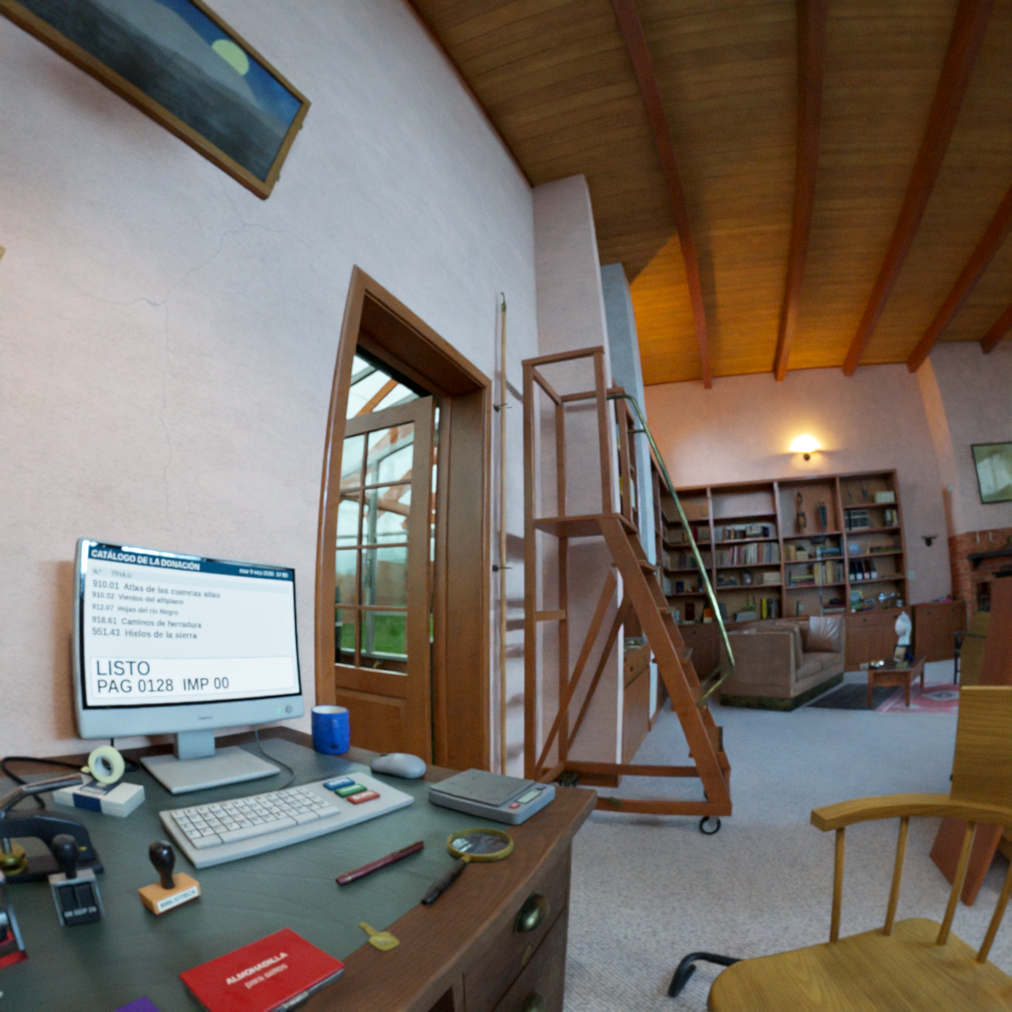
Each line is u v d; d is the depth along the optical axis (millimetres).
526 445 2317
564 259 3139
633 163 3062
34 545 565
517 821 595
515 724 2332
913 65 1526
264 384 1108
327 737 874
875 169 2521
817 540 5075
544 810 651
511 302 2731
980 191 2267
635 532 2518
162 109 678
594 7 1751
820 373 6049
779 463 6173
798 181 2833
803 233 3305
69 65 449
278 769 716
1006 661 957
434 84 1963
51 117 462
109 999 152
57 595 598
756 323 5207
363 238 1478
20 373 532
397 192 1667
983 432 4353
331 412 1328
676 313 5209
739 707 4044
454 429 2319
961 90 1432
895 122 2021
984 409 4365
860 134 2248
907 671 2977
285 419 1176
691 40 1887
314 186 1234
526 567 2212
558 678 2676
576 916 1199
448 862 482
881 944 406
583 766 2405
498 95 2473
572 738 2469
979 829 813
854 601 5380
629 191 3384
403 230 1709
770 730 3144
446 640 2146
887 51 1515
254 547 1061
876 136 2210
